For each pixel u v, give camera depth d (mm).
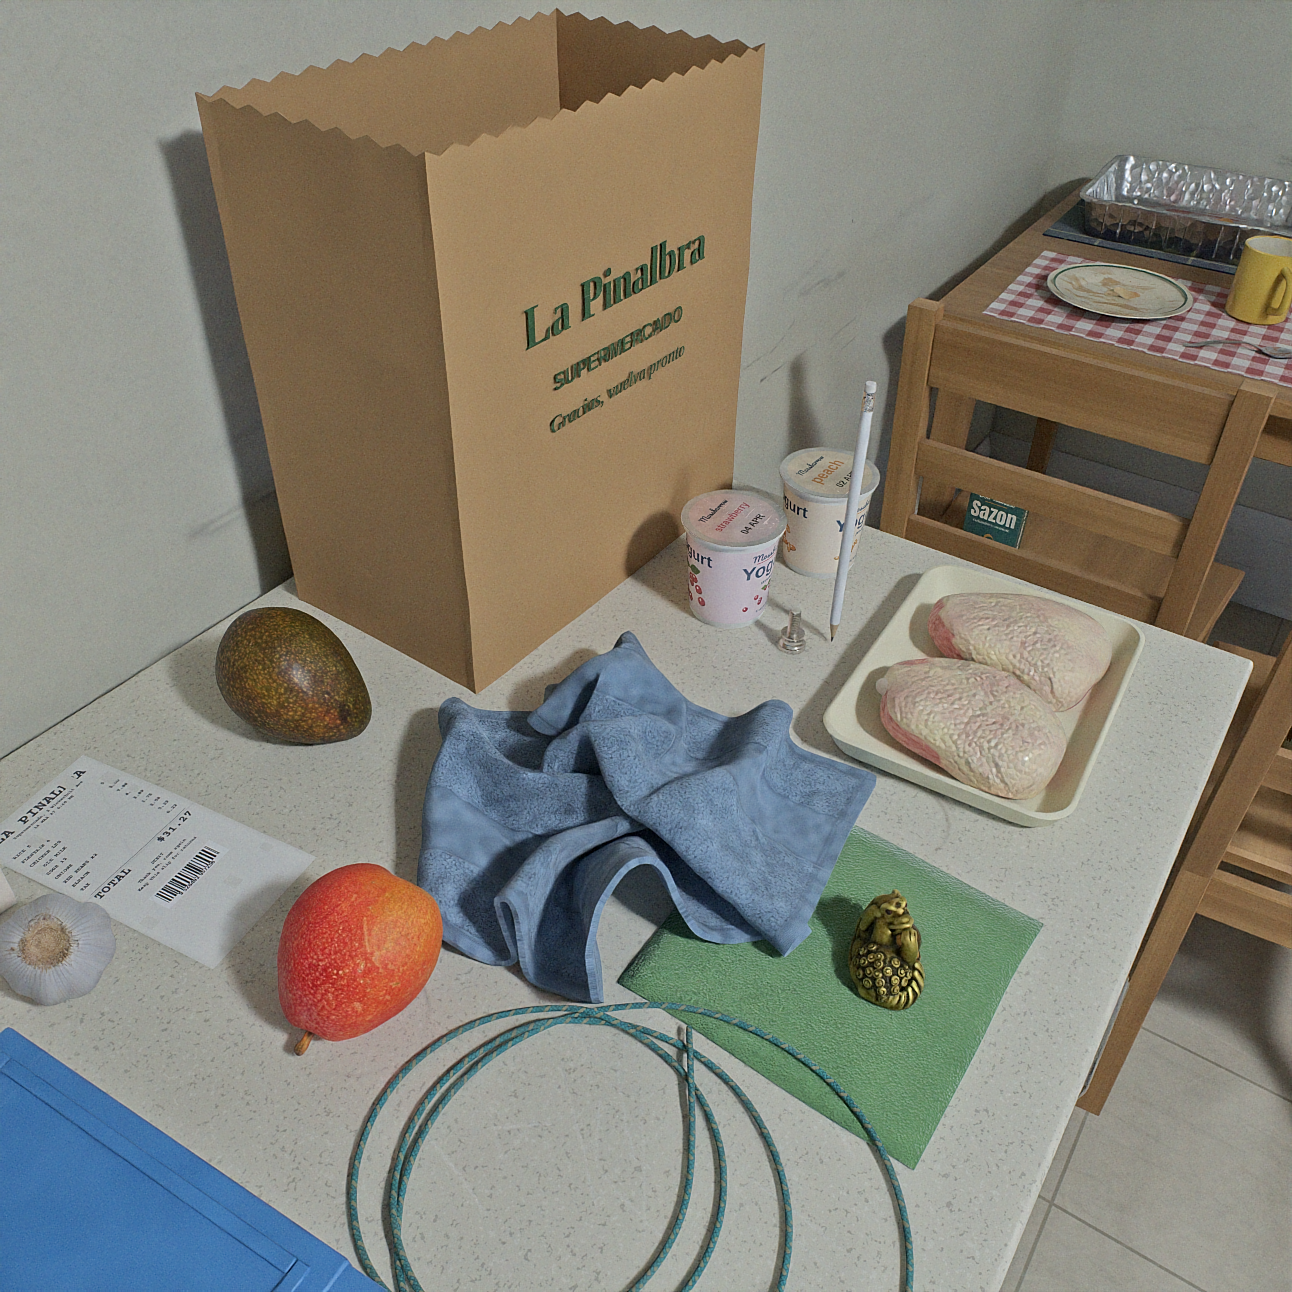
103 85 617
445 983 568
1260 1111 1488
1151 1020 1590
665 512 847
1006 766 653
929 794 674
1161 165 1947
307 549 771
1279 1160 1438
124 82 626
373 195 568
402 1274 459
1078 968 582
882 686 706
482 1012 556
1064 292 1623
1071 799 644
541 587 748
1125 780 686
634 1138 508
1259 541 2272
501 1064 535
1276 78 1887
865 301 1628
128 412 702
